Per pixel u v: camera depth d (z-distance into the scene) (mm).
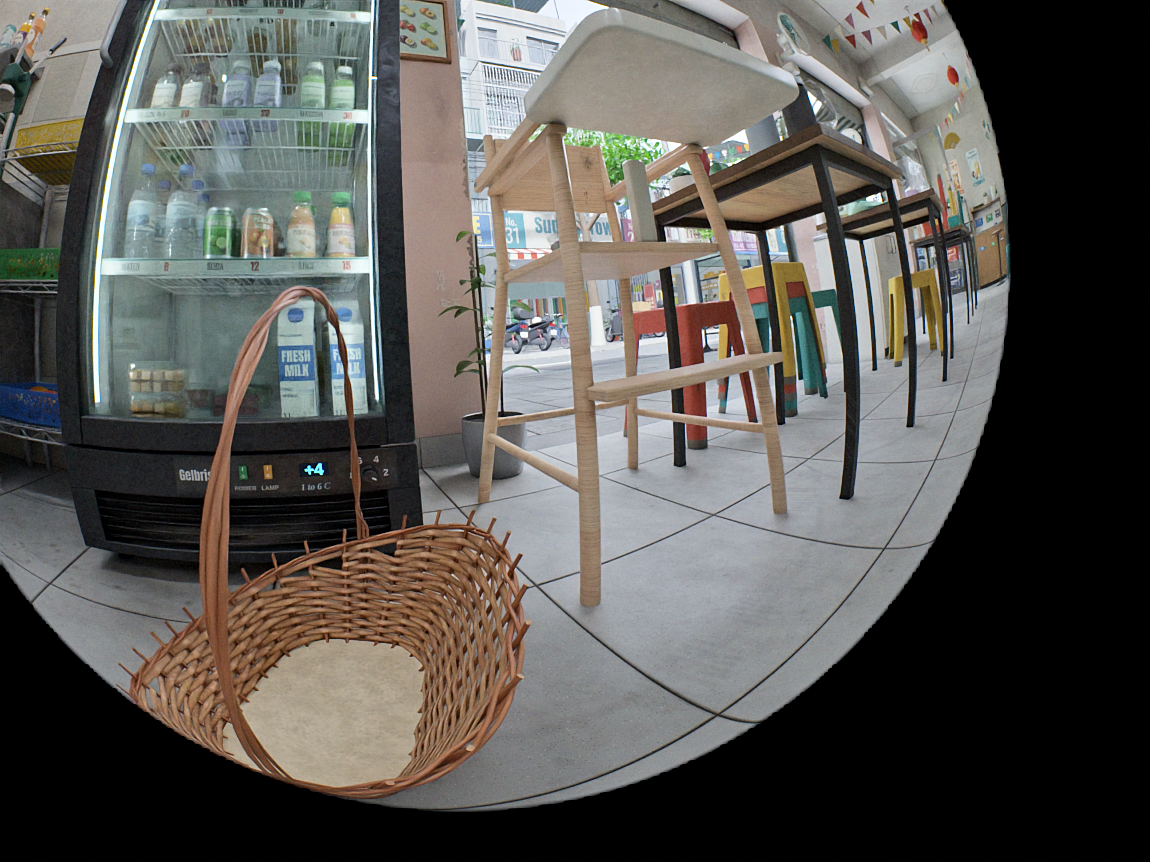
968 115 2977
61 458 907
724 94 609
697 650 316
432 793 138
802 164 689
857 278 1895
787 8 3025
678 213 1048
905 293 762
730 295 1548
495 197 1014
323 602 440
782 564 430
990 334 869
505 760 197
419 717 270
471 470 1161
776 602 346
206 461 559
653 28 483
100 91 593
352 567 471
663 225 1128
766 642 273
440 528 475
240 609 363
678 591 459
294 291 312
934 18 1966
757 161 765
